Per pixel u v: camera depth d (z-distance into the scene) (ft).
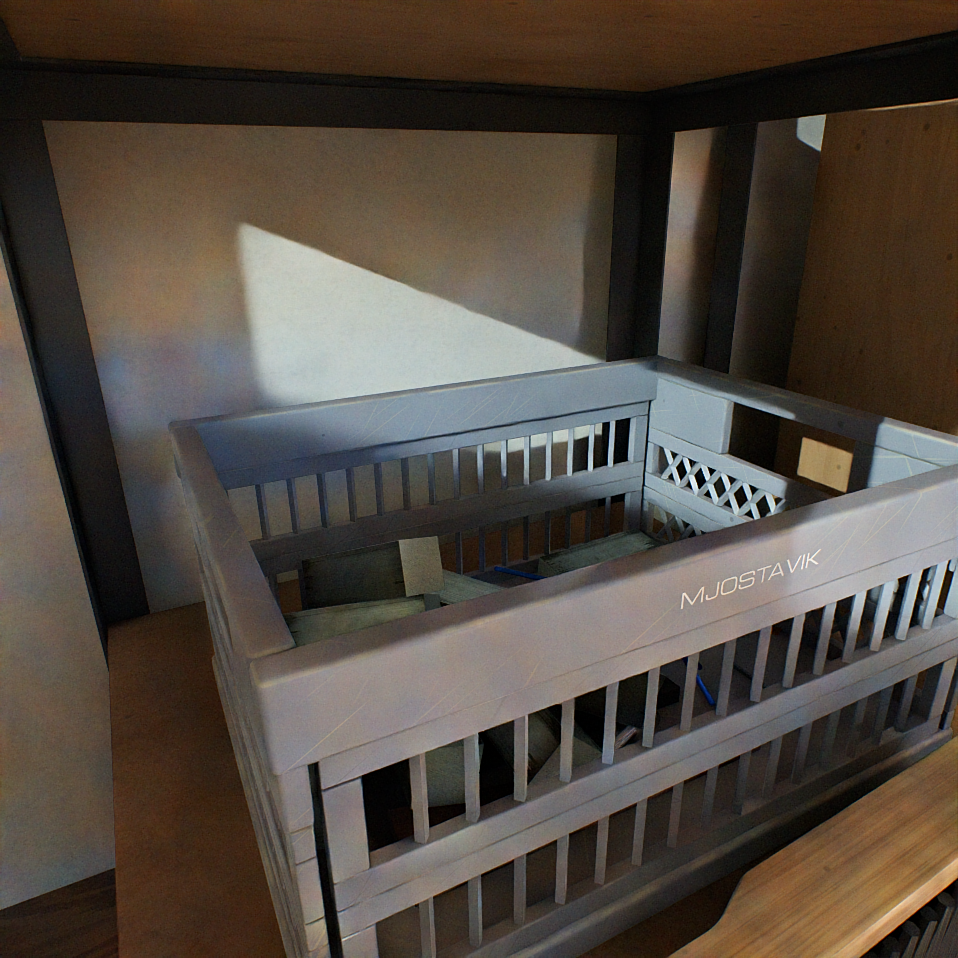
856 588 1.113
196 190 1.836
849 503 1.047
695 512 1.963
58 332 1.694
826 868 0.947
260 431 1.536
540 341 2.456
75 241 1.755
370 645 0.734
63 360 1.718
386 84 1.782
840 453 2.475
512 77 1.776
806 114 1.731
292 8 1.097
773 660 1.651
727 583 0.947
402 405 1.667
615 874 1.087
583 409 1.912
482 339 2.352
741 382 1.720
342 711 0.730
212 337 1.971
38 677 2.060
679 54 1.515
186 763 1.476
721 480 3.106
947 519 1.150
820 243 2.397
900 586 1.464
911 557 1.157
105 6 1.068
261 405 2.094
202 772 1.452
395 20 1.182
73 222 1.740
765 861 0.962
